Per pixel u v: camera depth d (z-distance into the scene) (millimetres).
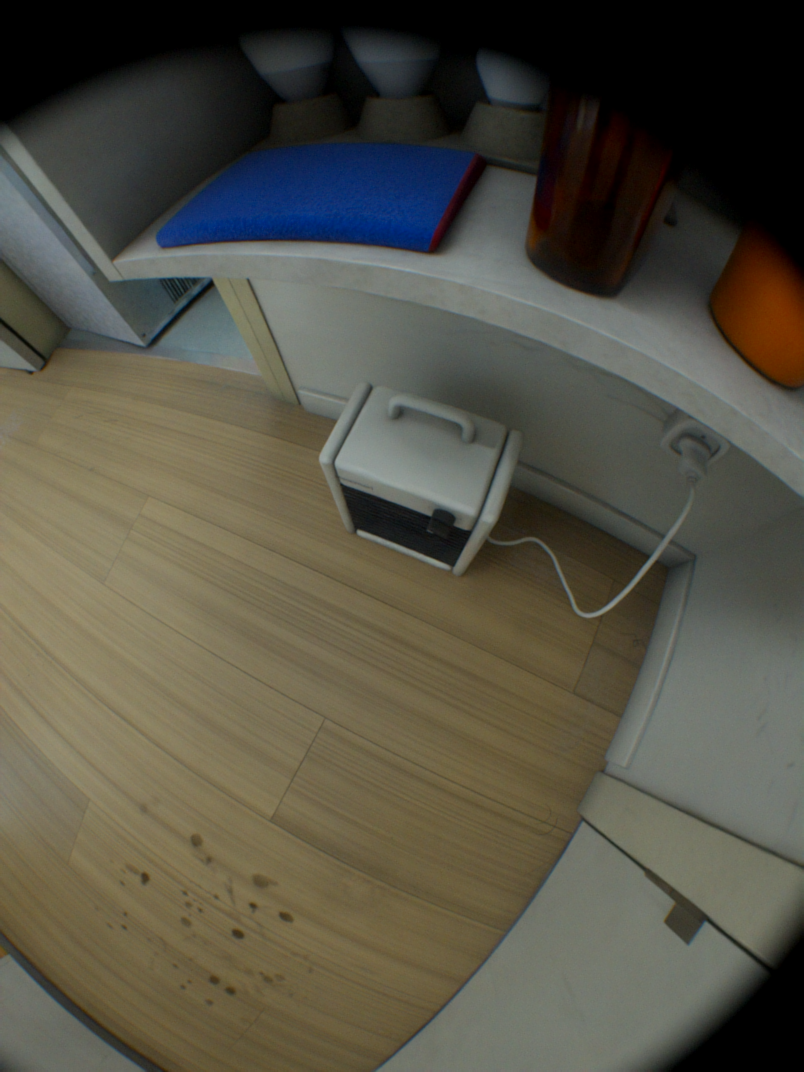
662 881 234
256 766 560
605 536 518
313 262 120
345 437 383
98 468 727
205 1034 476
